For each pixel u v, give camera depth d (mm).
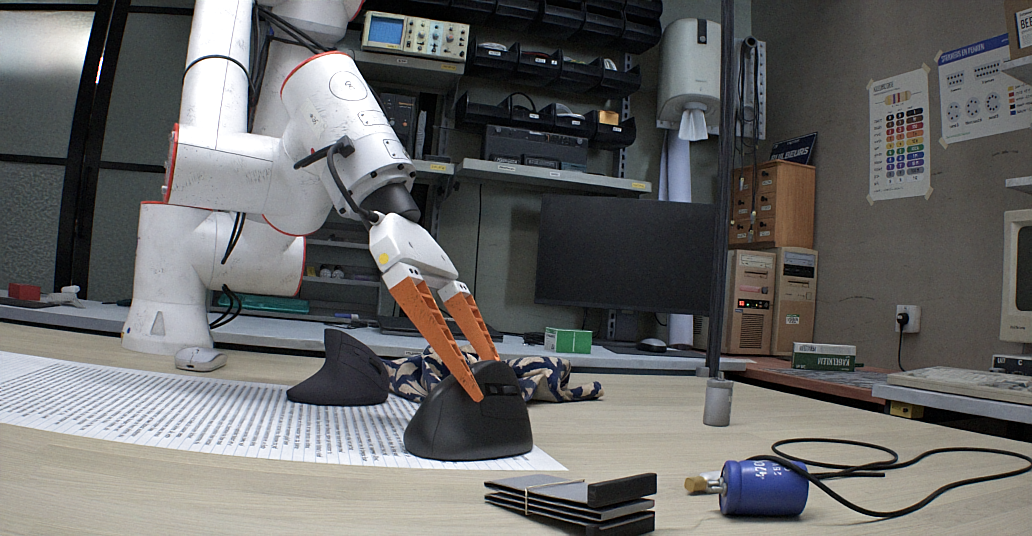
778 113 2881
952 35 1937
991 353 1744
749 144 3075
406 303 536
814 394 2514
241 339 1572
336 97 616
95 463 371
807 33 2697
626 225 2388
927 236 2041
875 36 2301
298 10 905
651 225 2377
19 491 288
